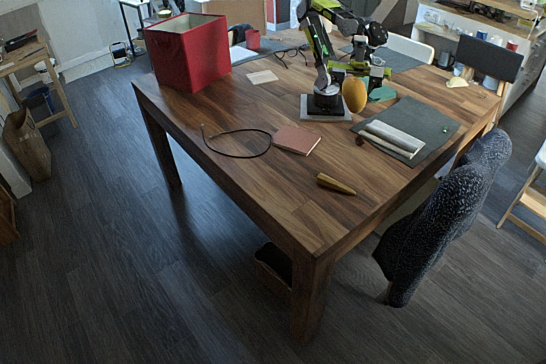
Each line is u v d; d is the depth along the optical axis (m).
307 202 0.855
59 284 1.477
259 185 0.907
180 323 1.353
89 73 3.532
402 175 0.922
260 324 1.352
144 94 1.356
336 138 1.060
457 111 1.195
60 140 2.468
